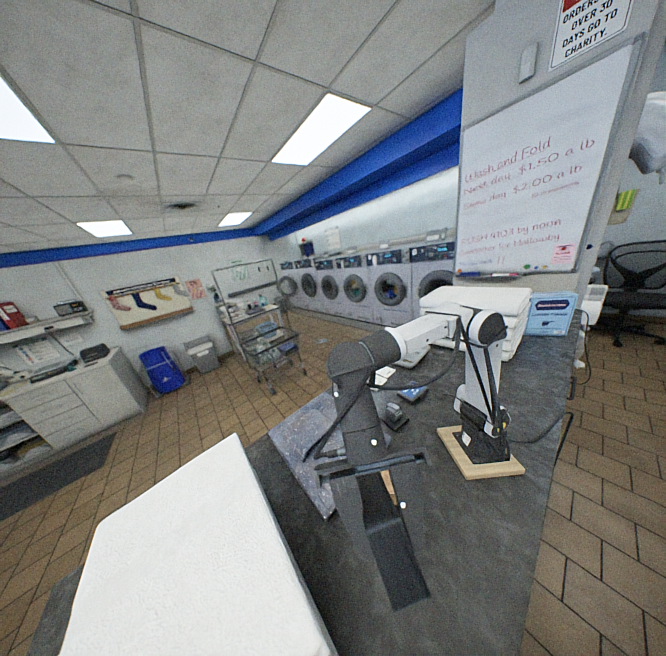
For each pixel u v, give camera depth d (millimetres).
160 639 211
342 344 281
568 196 981
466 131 1170
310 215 4883
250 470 370
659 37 861
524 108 985
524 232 1142
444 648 291
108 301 2810
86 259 2629
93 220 3191
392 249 2839
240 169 2540
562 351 813
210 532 290
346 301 4071
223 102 1478
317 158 2682
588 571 918
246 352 2568
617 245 2415
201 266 5952
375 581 360
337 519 453
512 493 435
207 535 287
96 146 1645
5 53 946
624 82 781
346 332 3972
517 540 372
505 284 1301
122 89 1229
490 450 392
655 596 831
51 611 405
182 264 3267
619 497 1118
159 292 3117
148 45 1033
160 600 237
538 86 937
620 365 1946
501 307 756
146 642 211
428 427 618
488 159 1144
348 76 1481
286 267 5533
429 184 3673
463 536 390
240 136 1901
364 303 3689
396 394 772
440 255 2386
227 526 293
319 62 1323
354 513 233
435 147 2415
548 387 667
